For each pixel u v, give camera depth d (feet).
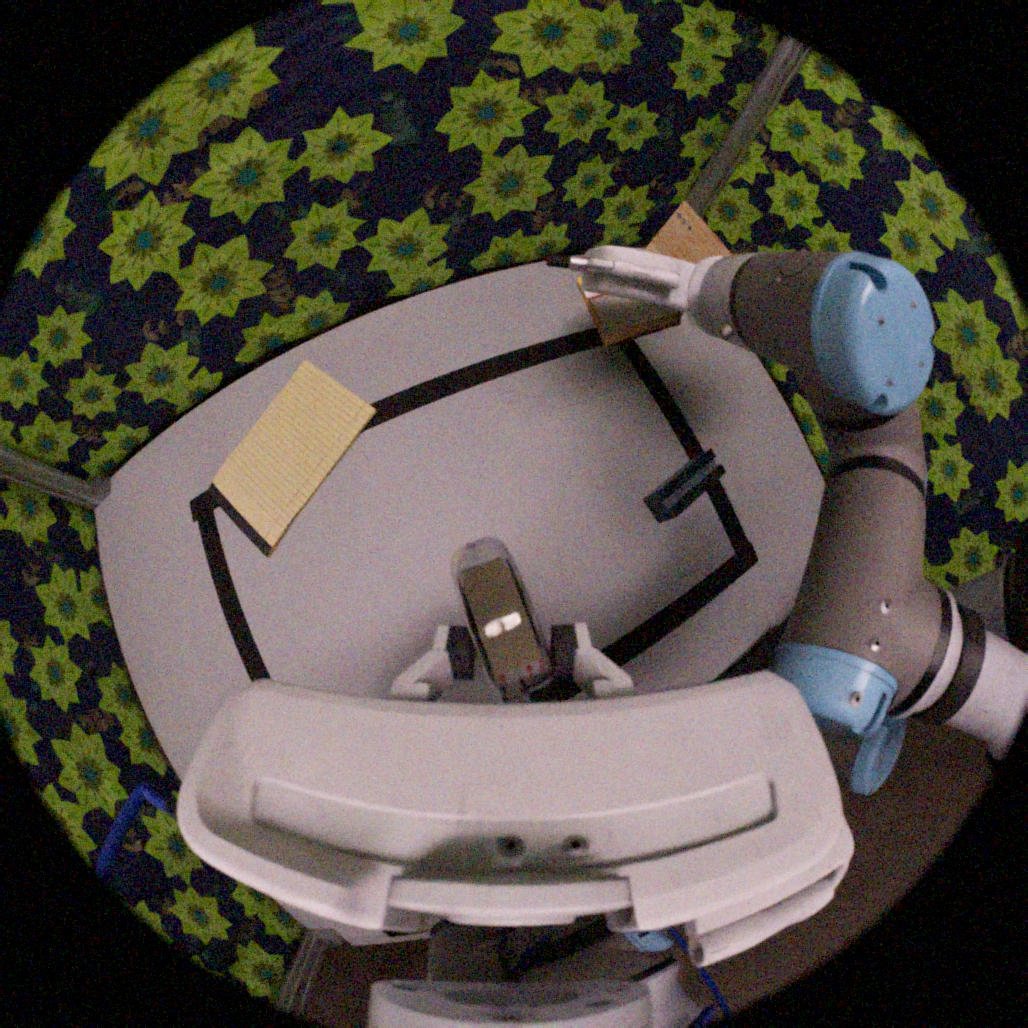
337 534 1.166
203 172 0.402
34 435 0.487
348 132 0.568
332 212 0.828
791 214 0.935
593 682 0.373
